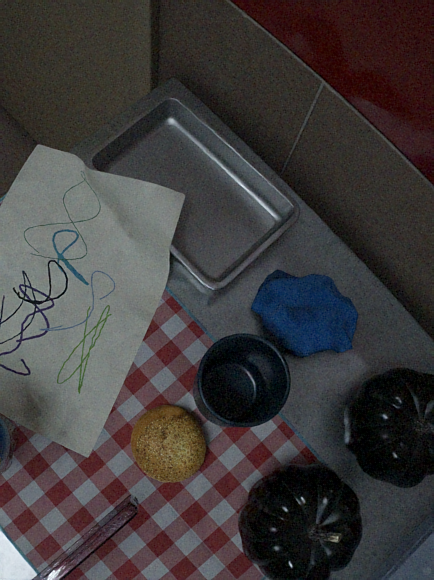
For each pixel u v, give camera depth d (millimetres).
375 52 365
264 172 551
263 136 581
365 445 468
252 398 528
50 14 797
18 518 514
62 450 527
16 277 561
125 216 550
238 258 564
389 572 485
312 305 534
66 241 569
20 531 511
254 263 568
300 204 582
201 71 583
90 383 540
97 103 930
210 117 602
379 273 582
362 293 562
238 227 571
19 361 542
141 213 535
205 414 493
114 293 558
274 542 437
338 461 528
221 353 491
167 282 563
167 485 522
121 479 523
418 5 304
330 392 541
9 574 504
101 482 522
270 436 532
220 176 583
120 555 508
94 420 533
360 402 483
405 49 340
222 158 582
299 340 524
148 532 513
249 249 566
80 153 592
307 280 544
